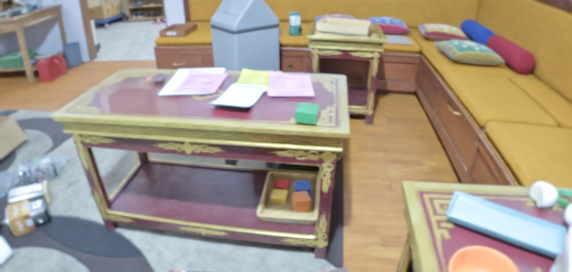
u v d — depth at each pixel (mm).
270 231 1297
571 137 1274
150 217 1356
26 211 1373
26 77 3512
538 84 1863
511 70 2087
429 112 2318
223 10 2285
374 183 1762
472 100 1617
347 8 3139
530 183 1029
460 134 1744
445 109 2009
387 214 1552
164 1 3440
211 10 3325
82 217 1506
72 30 3732
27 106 2734
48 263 1242
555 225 583
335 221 1510
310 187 1465
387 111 2528
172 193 1511
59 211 1533
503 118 1446
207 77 1389
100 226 1460
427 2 2990
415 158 1963
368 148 2067
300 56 2737
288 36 2730
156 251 1347
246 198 1485
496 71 2051
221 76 1398
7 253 1223
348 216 1548
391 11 3090
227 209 1422
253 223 1349
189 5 3340
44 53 3722
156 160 1732
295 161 1108
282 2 3197
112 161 1936
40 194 1524
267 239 1307
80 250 1324
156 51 2869
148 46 4379
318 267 1285
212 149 1129
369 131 2256
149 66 3578
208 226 1319
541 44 1898
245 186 1560
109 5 5840
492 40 2322
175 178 1611
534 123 1422
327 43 2095
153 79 1344
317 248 1295
